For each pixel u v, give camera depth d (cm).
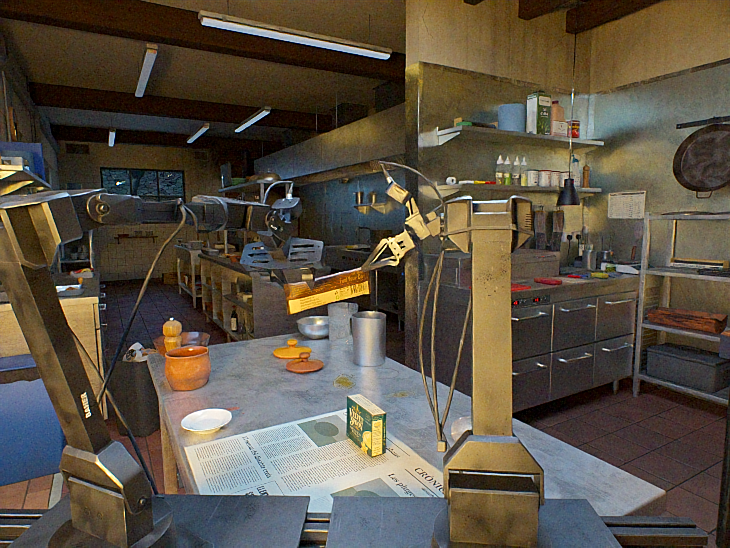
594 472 83.5
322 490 78.8
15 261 39.2
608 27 373.4
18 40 421.7
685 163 326.2
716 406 321.1
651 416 306.9
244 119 675.6
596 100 386.7
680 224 337.2
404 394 120.9
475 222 49.8
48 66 493.9
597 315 308.8
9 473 234.3
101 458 46.0
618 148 373.3
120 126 816.5
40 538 61.0
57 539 49.0
